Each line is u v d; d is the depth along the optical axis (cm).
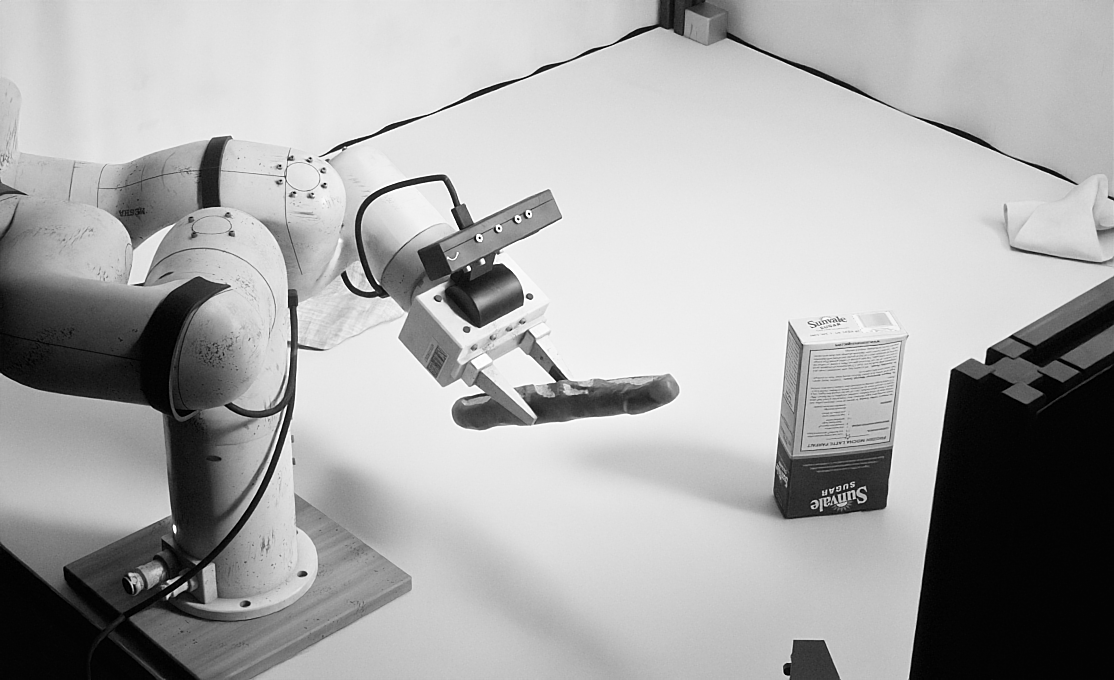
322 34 229.7
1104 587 100.4
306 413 194.1
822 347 173.0
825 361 173.7
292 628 166.6
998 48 236.0
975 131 242.8
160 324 146.4
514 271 175.1
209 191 165.4
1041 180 234.4
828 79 280.1
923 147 240.6
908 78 245.8
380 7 234.3
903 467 188.7
